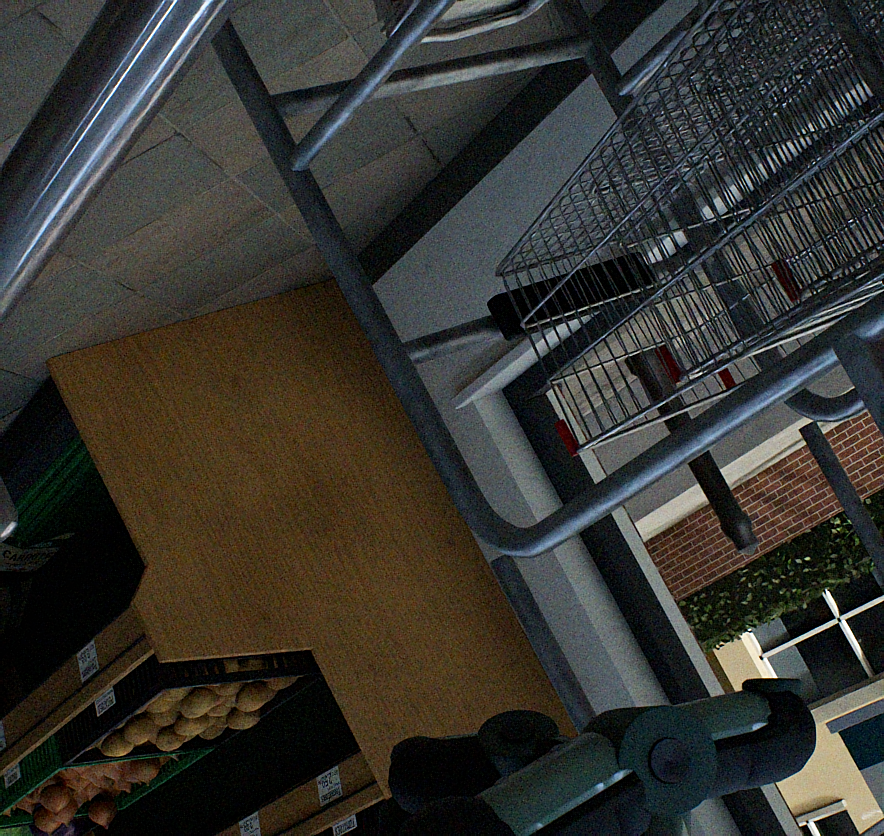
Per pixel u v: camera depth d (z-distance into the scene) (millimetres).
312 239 4127
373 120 3605
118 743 4188
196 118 3173
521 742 273
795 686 251
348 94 2538
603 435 2593
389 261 4332
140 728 4099
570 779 235
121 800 4997
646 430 10440
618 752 237
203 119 3195
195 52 558
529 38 3600
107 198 3317
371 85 2508
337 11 3042
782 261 2241
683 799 239
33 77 2735
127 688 4030
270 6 2901
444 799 235
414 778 272
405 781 273
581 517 2417
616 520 4326
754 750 244
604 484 2371
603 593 4214
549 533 2470
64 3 2571
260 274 4191
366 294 2645
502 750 272
